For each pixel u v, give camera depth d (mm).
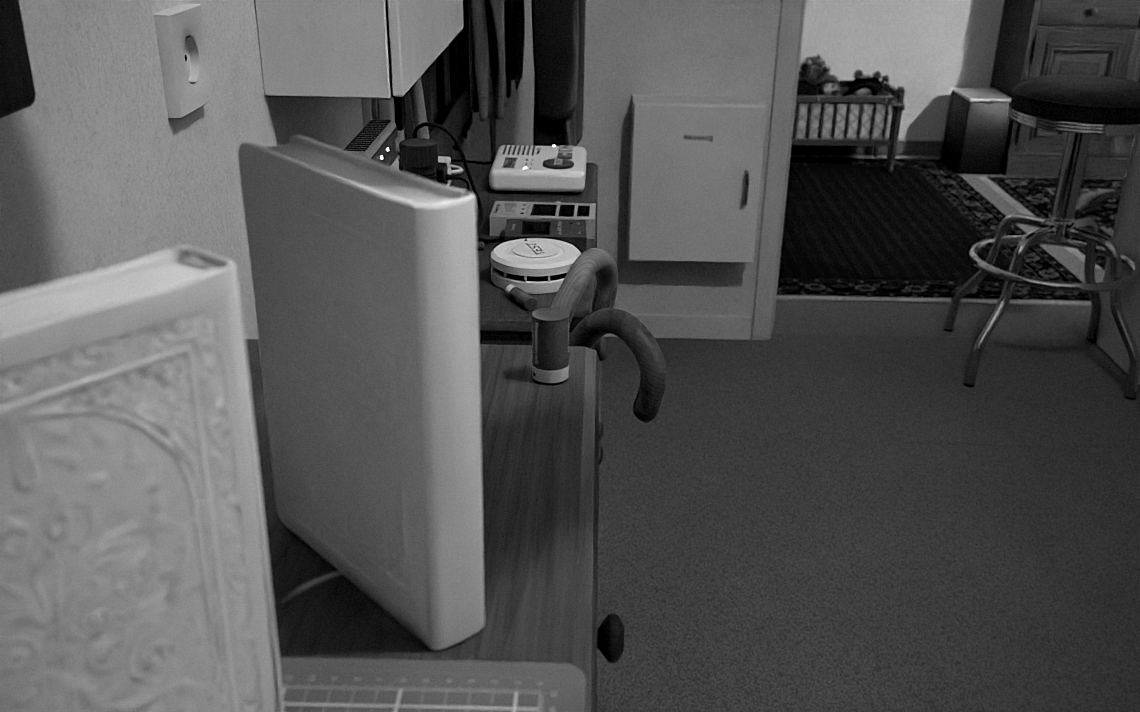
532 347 780
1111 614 2052
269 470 667
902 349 3169
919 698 1834
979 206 4528
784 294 3562
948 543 2256
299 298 526
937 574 2156
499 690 486
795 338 3234
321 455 554
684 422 2728
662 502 2381
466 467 487
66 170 737
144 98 860
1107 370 3055
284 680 491
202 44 951
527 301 1188
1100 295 3286
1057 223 2922
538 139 2085
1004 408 2828
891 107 4914
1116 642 1978
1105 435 2701
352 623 534
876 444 2640
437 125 1511
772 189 3041
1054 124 2714
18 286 680
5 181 663
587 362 823
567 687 488
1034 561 2204
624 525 2295
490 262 1338
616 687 1844
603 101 2971
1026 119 2772
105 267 798
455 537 496
